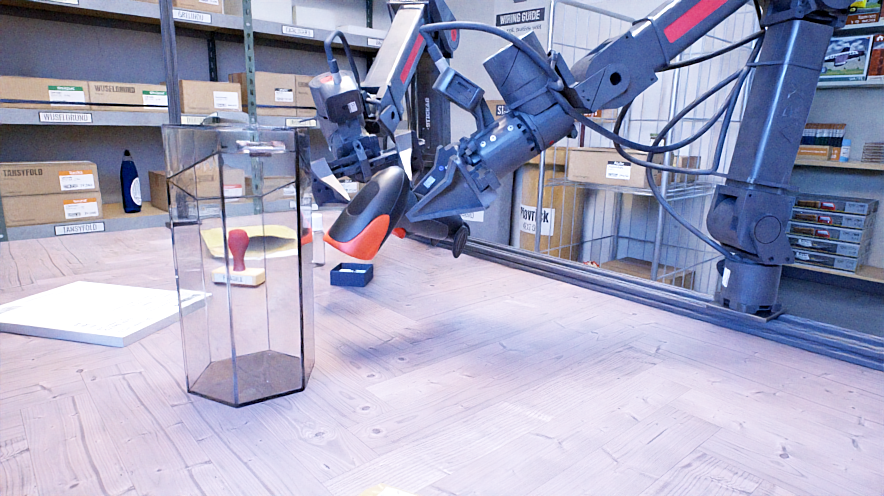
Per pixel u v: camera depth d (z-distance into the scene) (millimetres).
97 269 854
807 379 536
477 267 925
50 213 2100
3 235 2004
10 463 376
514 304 738
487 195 537
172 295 701
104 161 2589
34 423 426
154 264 892
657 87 2699
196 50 2775
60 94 2052
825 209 3506
